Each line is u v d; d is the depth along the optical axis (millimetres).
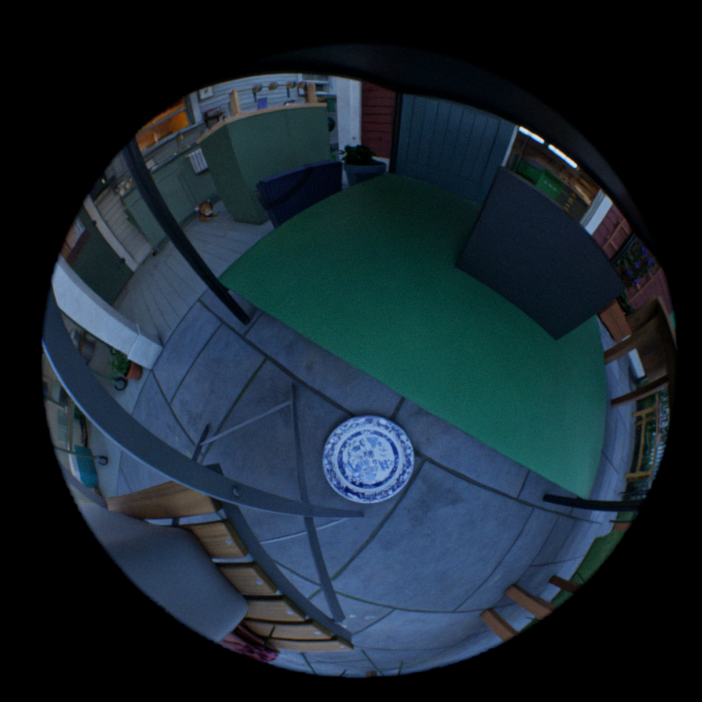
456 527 403
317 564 130
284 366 602
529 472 448
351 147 677
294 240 503
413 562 361
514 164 913
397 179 755
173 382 566
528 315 410
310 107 410
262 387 572
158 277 851
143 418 493
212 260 833
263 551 96
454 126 500
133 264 929
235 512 105
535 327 400
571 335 399
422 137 707
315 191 702
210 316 679
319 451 507
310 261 462
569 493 362
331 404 559
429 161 896
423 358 363
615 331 622
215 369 591
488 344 377
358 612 254
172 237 234
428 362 360
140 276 923
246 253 492
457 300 419
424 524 418
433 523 417
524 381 344
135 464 395
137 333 457
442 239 515
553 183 605
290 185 597
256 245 505
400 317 397
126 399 513
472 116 339
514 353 369
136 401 520
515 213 231
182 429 503
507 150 482
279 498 162
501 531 370
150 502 71
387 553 382
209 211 1036
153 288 808
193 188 892
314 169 587
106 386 521
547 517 345
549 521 332
